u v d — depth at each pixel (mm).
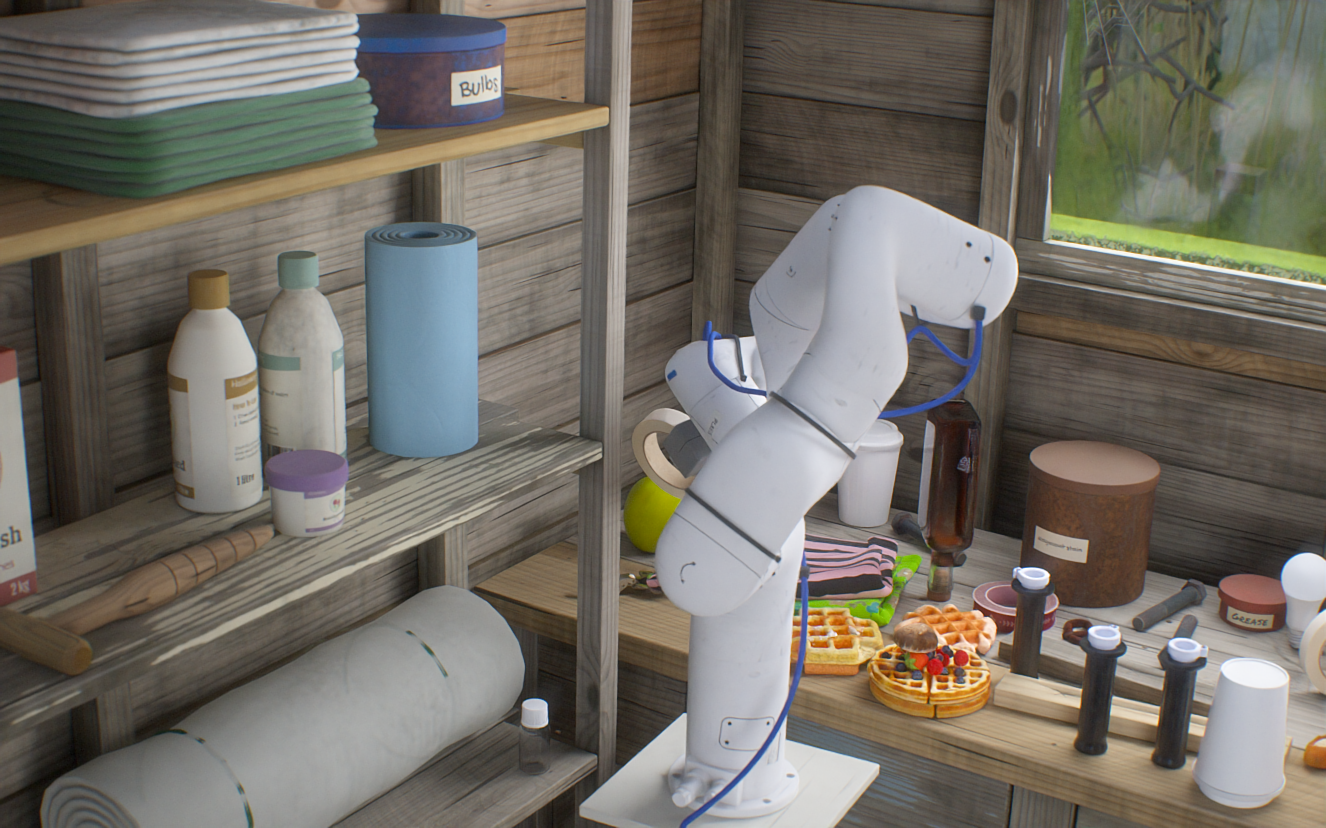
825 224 1656
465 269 1858
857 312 1518
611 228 1891
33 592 1542
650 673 2187
